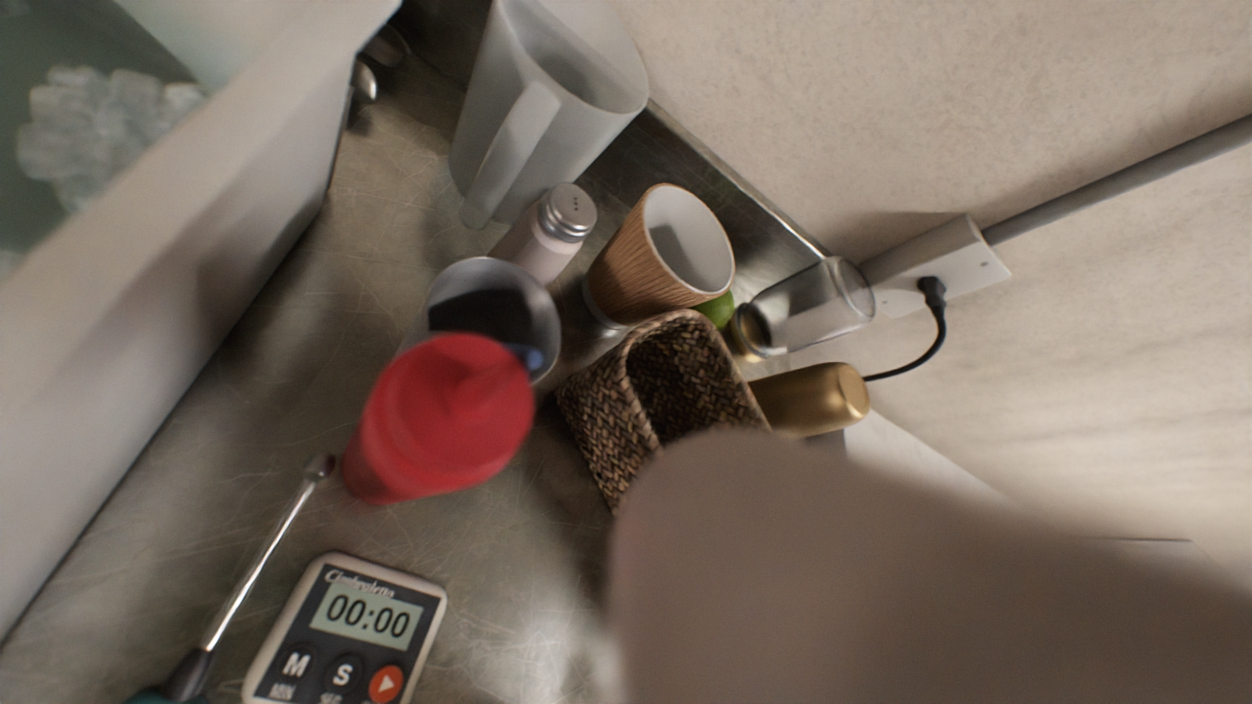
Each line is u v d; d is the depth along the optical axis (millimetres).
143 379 166
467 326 305
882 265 499
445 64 394
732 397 346
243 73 130
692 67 382
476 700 250
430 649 246
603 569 321
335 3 157
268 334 255
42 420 119
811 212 482
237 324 248
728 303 434
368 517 251
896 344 645
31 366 86
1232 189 373
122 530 198
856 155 417
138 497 204
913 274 470
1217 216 394
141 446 202
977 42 325
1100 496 932
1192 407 624
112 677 182
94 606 186
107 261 98
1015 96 349
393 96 362
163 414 208
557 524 313
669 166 434
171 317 161
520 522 299
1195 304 478
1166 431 686
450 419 127
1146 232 421
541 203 284
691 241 386
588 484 338
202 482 218
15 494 125
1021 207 426
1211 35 295
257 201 182
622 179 460
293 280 272
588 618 302
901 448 635
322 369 264
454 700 244
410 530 261
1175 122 341
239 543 218
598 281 373
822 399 392
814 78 369
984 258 434
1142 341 539
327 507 242
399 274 312
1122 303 497
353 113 336
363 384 274
